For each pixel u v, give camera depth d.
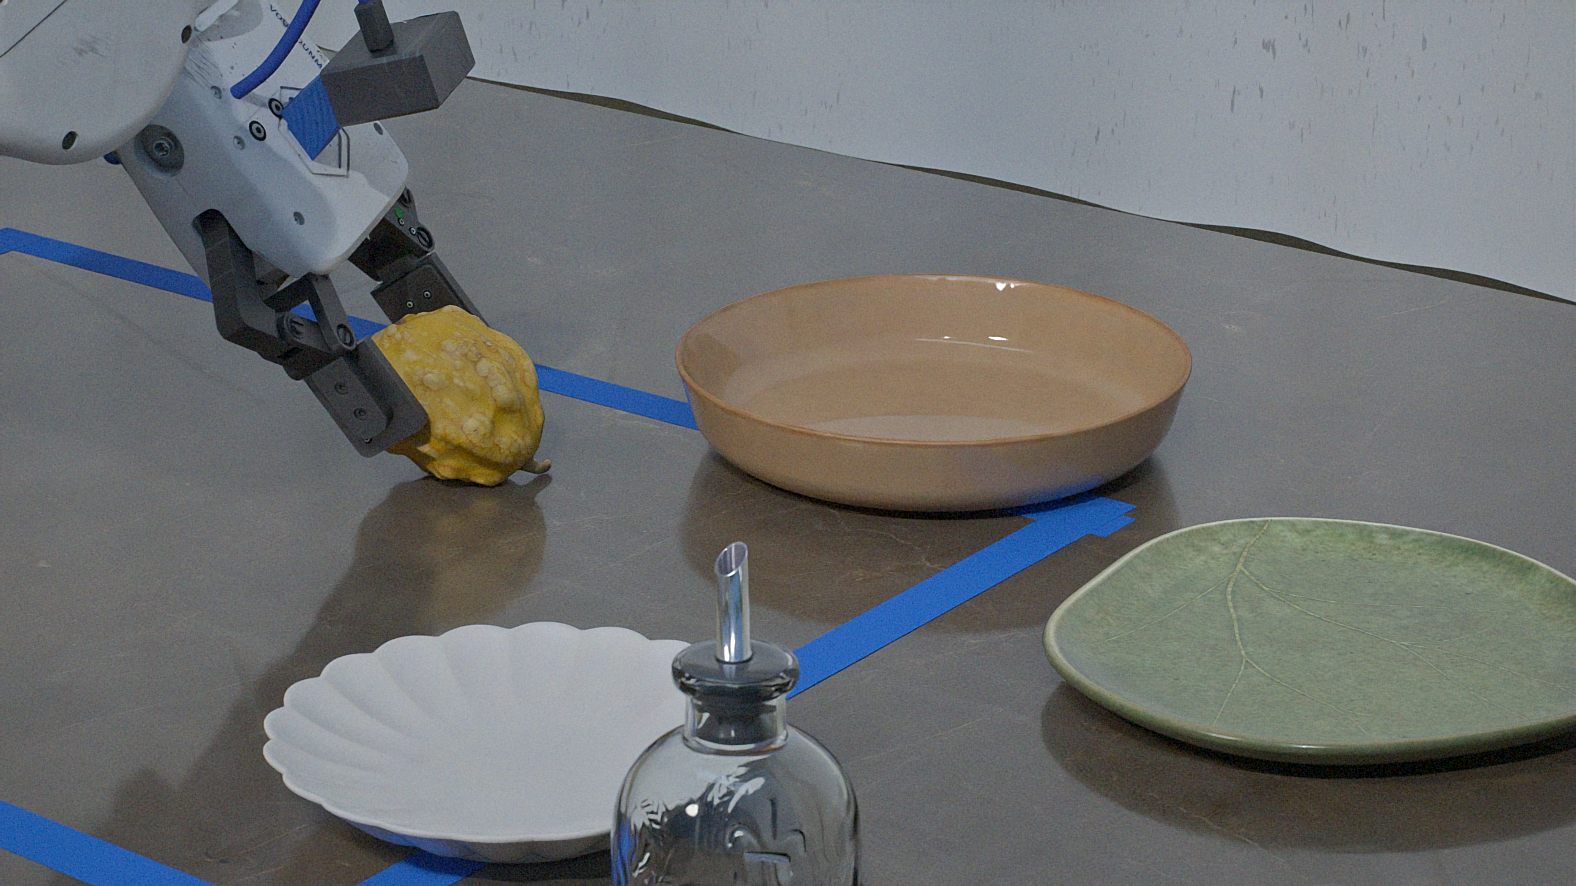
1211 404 1.534
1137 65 1.757
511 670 1.239
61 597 1.346
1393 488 1.447
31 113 1.182
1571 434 1.502
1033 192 1.933
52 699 1.264
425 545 1.392
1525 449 1.486
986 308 1.566
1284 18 1.719
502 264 1.707
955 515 1.420
